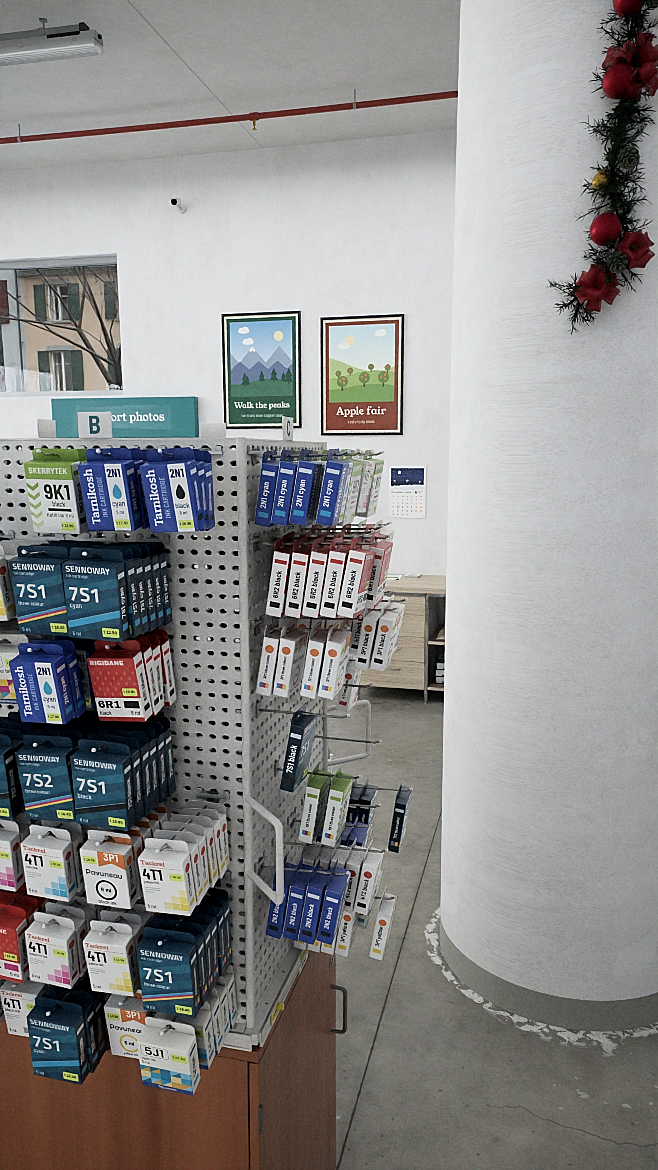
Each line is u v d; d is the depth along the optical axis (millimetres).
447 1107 2414
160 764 1338
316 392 6760
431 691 6558
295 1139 1703
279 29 4781
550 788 2638
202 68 5252
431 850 3936
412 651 6200
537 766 2646
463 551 2779
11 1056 1581
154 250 6920
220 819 1366
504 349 2540
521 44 2399
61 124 6144
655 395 2421
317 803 1501
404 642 6205
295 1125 1698
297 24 4727
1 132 6311
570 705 2578
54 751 1256
